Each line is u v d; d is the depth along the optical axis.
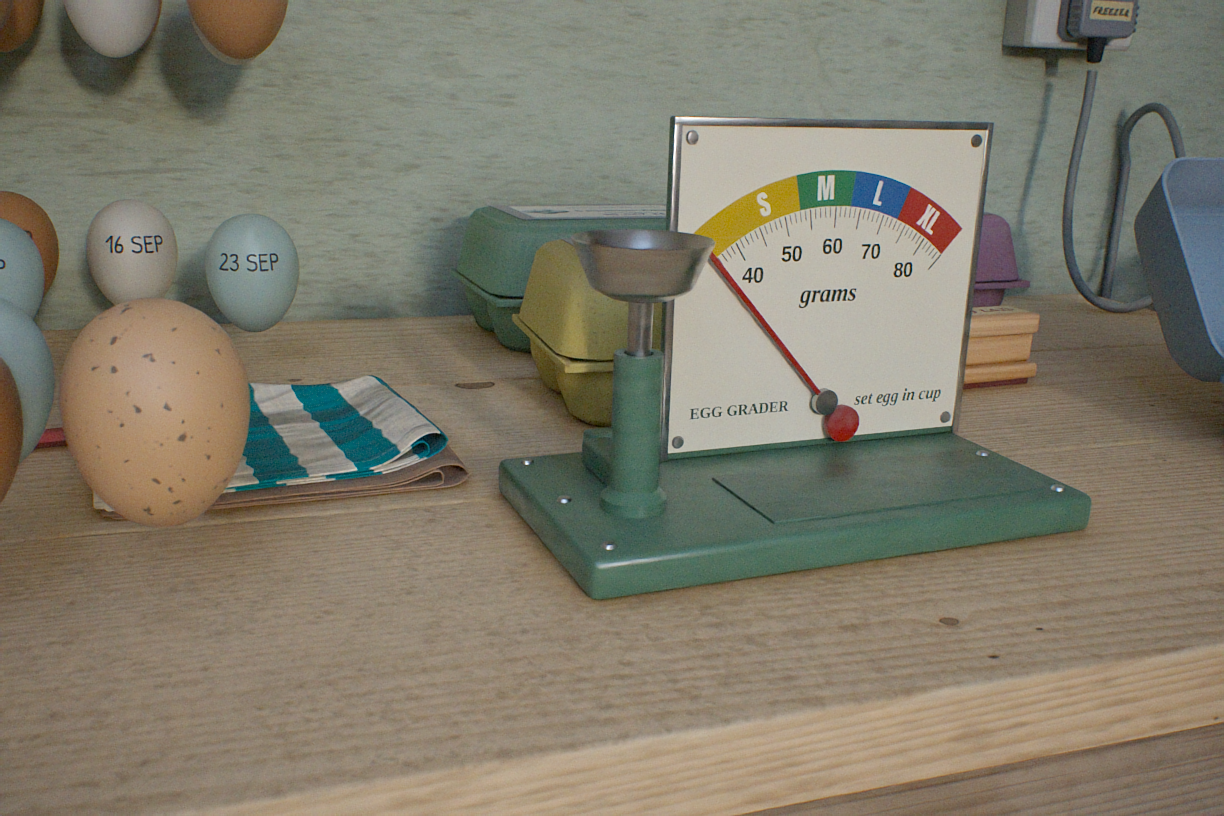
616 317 0.486
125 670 0.295
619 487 0.372
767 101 0.784
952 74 0.824
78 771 0.252
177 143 0.672
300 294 0.718
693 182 0.400
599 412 0.504
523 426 0.510
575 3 0.724
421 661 0.304
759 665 0.307
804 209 0.419
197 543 0.374
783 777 0.288
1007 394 0.590
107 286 0.572
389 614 0.330
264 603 0.334
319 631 0.318
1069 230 0.819
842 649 0.318
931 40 0.811
